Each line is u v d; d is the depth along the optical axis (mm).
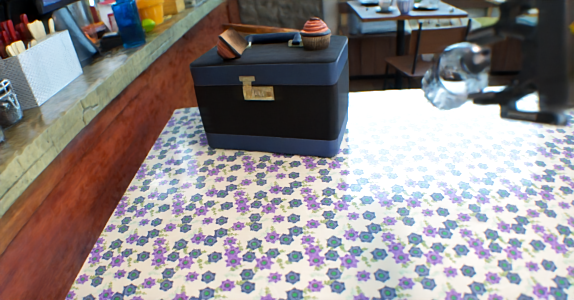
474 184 601
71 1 1067
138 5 1448
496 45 2542
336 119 700
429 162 682
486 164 639
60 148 747
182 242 636
